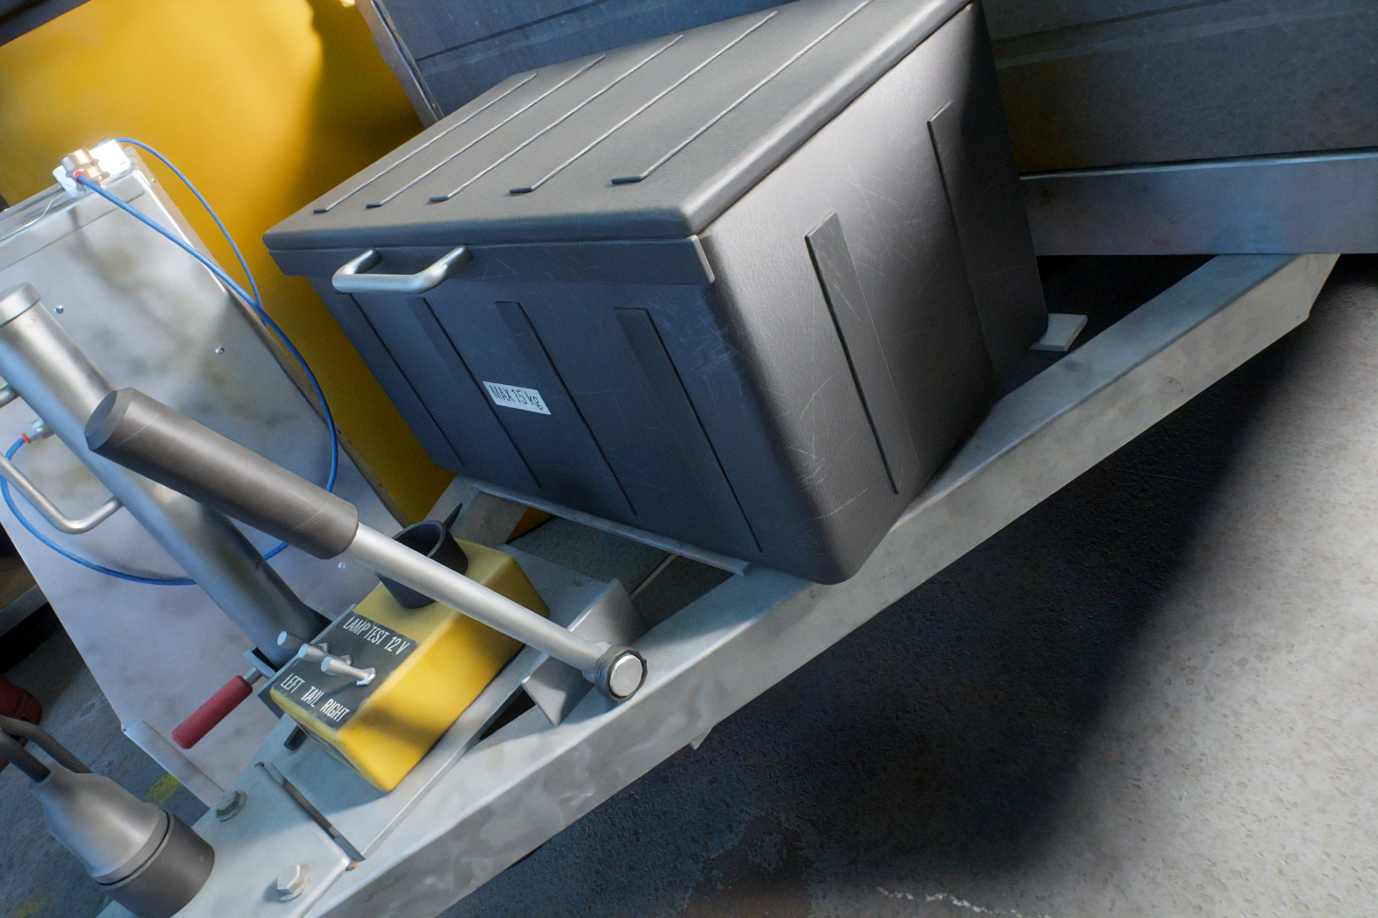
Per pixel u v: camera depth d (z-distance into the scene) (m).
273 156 1.275
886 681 1.104
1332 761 0.840
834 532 0.548
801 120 0.464
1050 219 0.761
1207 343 0.654
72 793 0.540
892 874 0.919
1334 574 0.983
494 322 0.624
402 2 1.136
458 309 0.647
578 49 0.993
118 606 0.835
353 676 0.572
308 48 1.238
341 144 1.298
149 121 1.229
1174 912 0.796
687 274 0.442
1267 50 0.592
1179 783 0.878
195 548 0.688
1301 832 0.806
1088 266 1.625
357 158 1.313
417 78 1.221
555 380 0.617
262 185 1.289
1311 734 0.866
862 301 0.528
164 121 1.230
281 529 0.423
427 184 0.674
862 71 0.491
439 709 0.600
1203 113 0.640
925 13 0.522
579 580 0.681
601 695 0.588
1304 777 0.839
